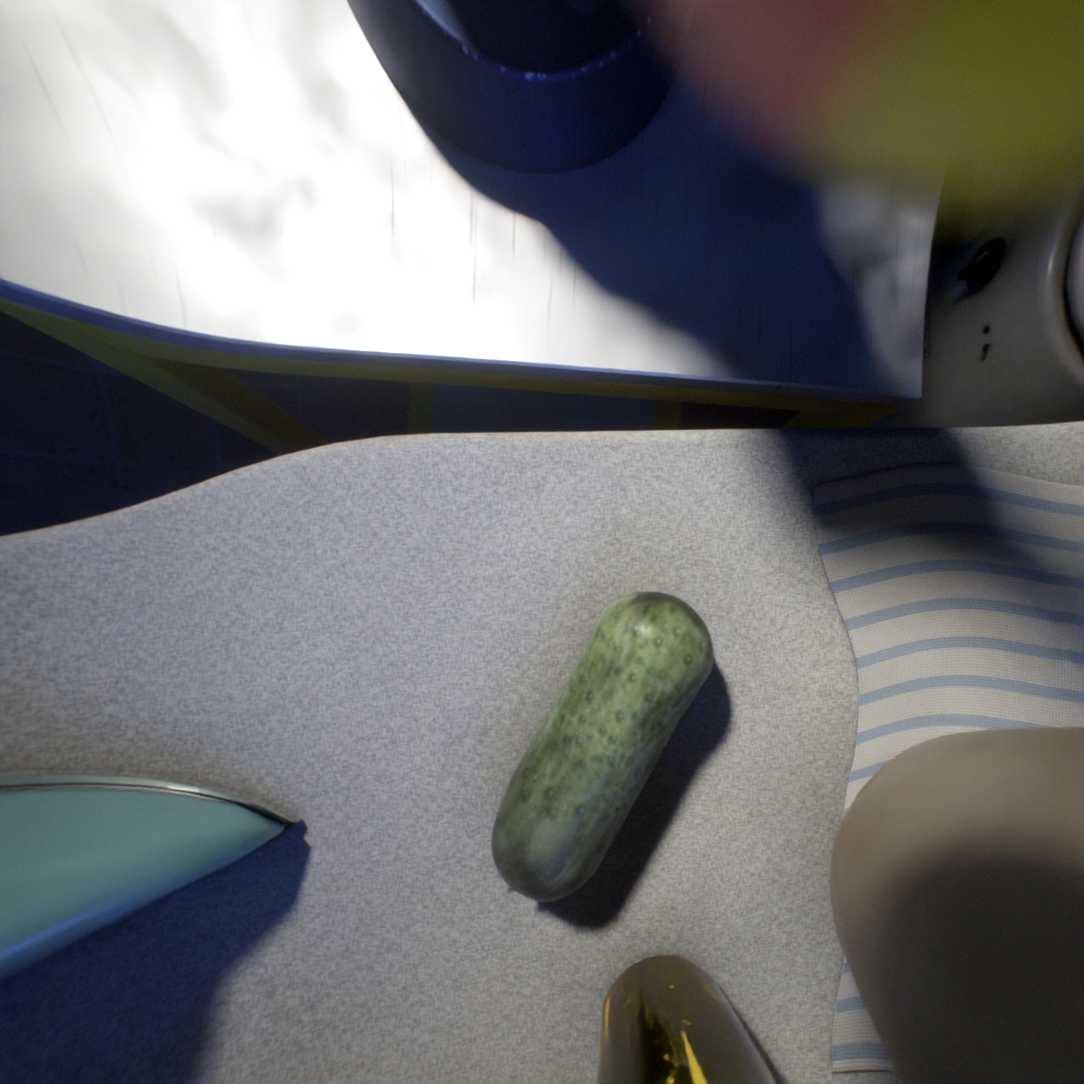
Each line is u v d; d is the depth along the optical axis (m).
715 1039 0.212
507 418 0.817
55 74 0.275
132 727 0.253
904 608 0.289
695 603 0.278
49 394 1.057
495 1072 0.270
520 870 0.222
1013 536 0.294
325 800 0.261
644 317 0.299
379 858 0.264
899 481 0.287
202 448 1.077
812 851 0.285
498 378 0.316
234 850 0.228
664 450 0.276
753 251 0.304
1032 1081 0.137
